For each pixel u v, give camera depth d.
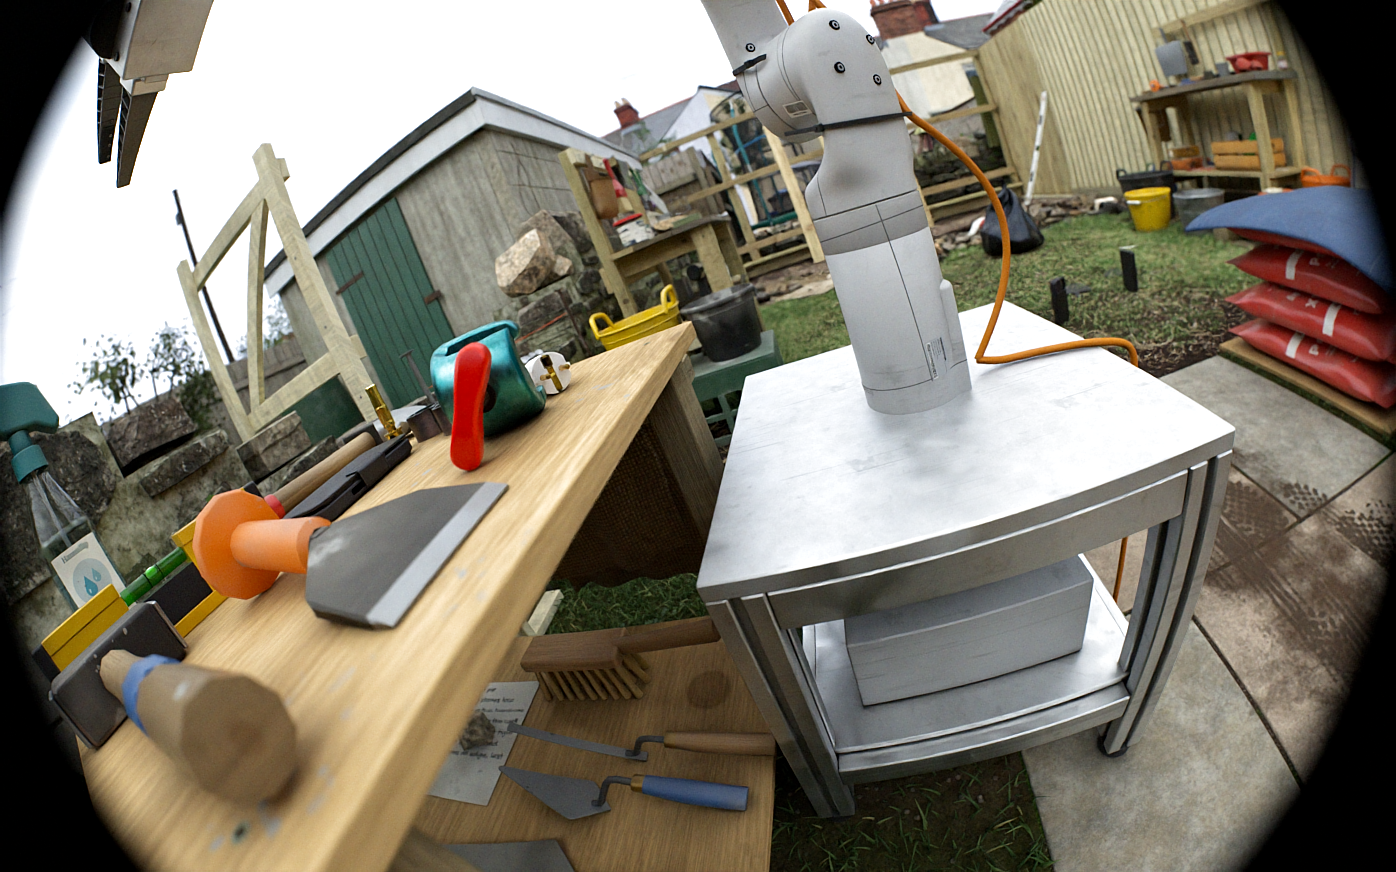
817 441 0.399
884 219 0.320
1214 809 0.191
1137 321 1.098
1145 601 0.261
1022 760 0.378
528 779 0.423
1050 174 3.896
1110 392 0.274
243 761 0.064
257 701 0.075
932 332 0.348
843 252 0.348
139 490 0.361
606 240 1.710
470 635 0.125
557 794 0.409
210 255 0.696
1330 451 0.375
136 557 0.333
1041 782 0.341
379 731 0.091
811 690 0.345
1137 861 0.205
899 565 0.258
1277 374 0.584
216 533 0.194
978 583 0.253
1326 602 0.242
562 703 0.573
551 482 0.213
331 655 0.132
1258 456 0.492
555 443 0.270
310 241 2.593
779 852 0.401
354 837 0.065
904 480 0.300
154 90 0.143
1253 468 0.483
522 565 0.158
